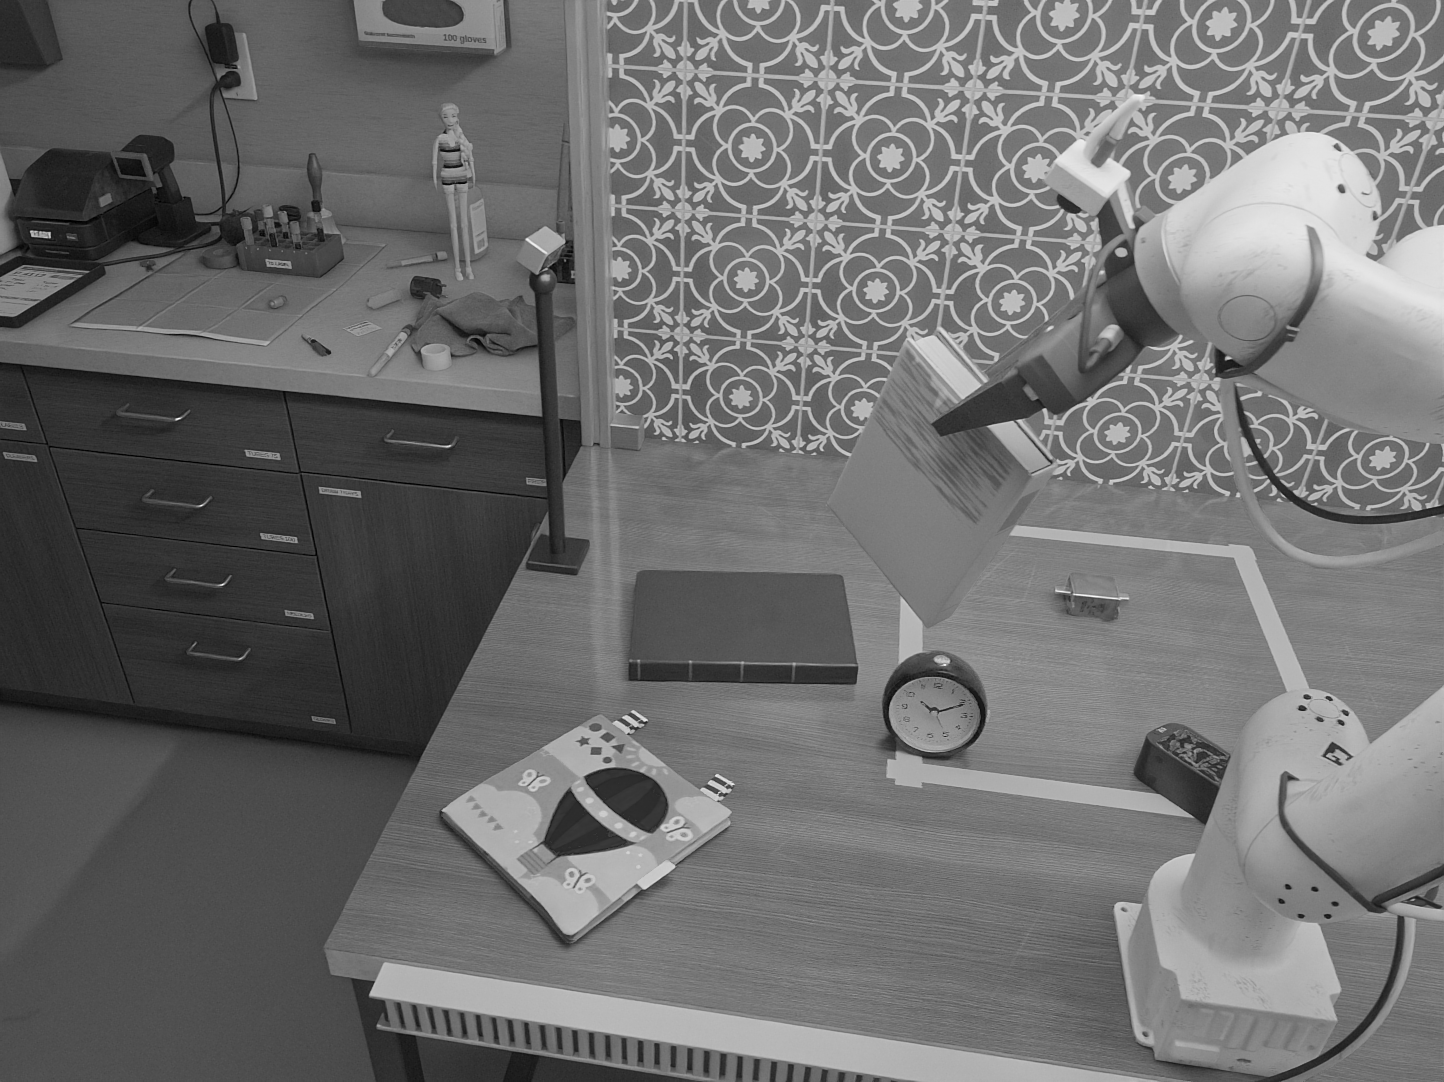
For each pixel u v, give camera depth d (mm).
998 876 981
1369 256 1323
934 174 1345
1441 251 573
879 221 1385
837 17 1269
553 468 1273
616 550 1369
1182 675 1209
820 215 1392
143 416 1782
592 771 1041
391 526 1867
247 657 2082
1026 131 1304
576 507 1445
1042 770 1087
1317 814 640
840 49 1286
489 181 2151
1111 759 1102
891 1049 848
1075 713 1155
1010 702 1165
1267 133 1268
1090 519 1458
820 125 1334
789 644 1190
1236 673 1214
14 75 2179
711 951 910
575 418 1676
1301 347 559
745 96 1329
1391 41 1202
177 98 2155
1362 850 627
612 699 1151
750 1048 846
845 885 968
